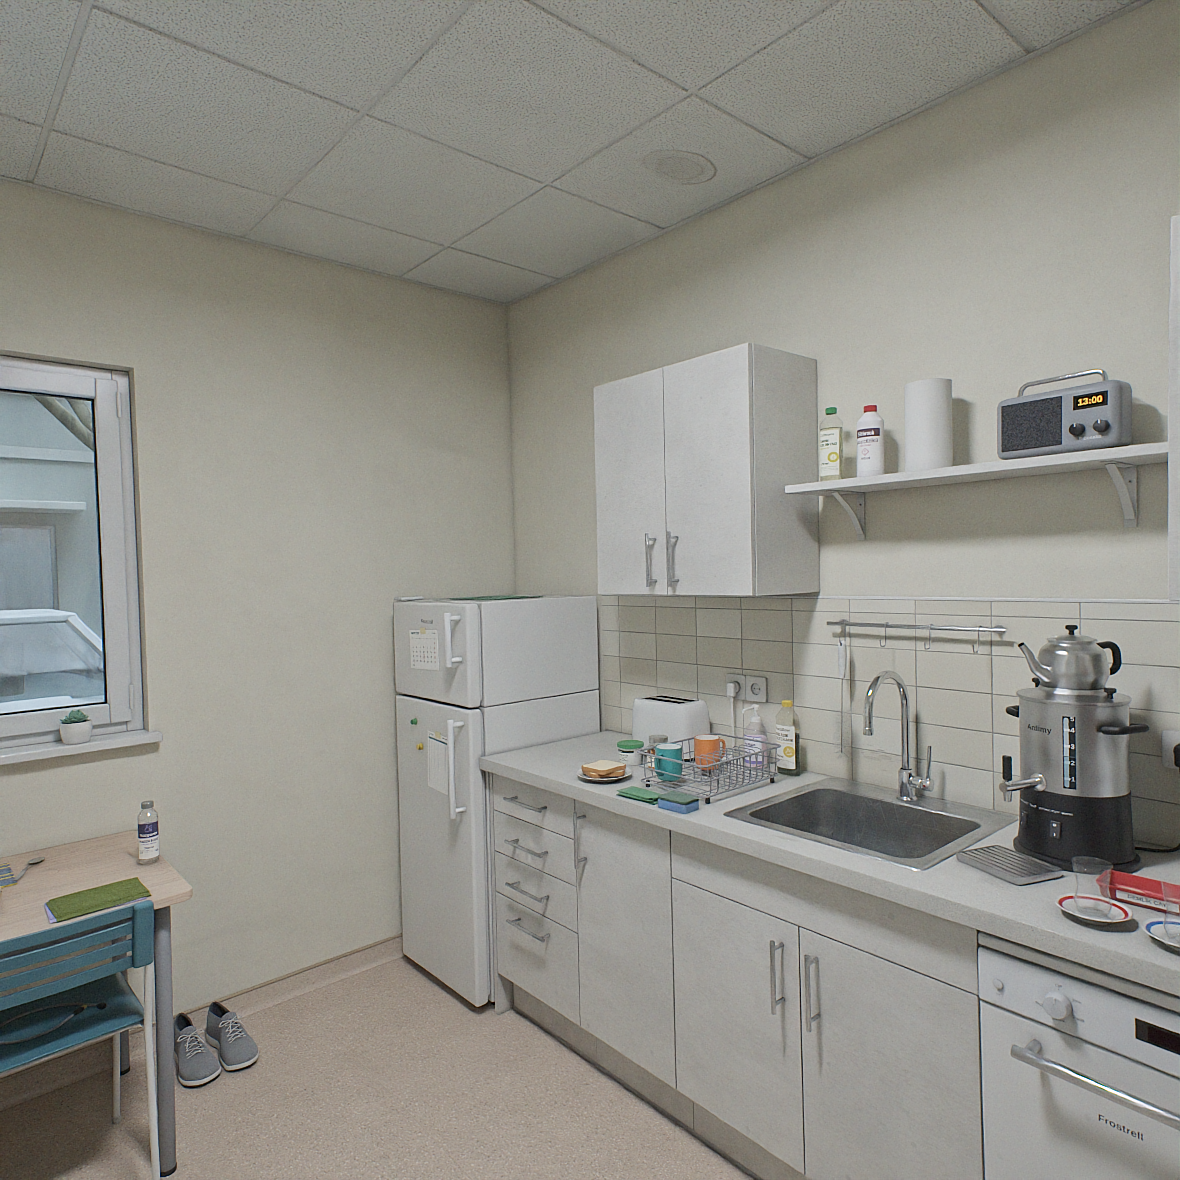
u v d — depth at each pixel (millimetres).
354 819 3121
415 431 3285
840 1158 1772
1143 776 1804
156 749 2665
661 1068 2186
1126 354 1804
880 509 2259
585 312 3184
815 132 2224
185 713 2721
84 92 1984
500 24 1759
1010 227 1978
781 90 2025
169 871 2232
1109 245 1823
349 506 3099
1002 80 1983
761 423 2219
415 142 2223
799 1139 1852
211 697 2775
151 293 2650
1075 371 1881
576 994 2456
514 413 3574
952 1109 1576
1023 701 1736
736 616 2655
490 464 3528
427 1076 2472
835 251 2338
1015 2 1744
